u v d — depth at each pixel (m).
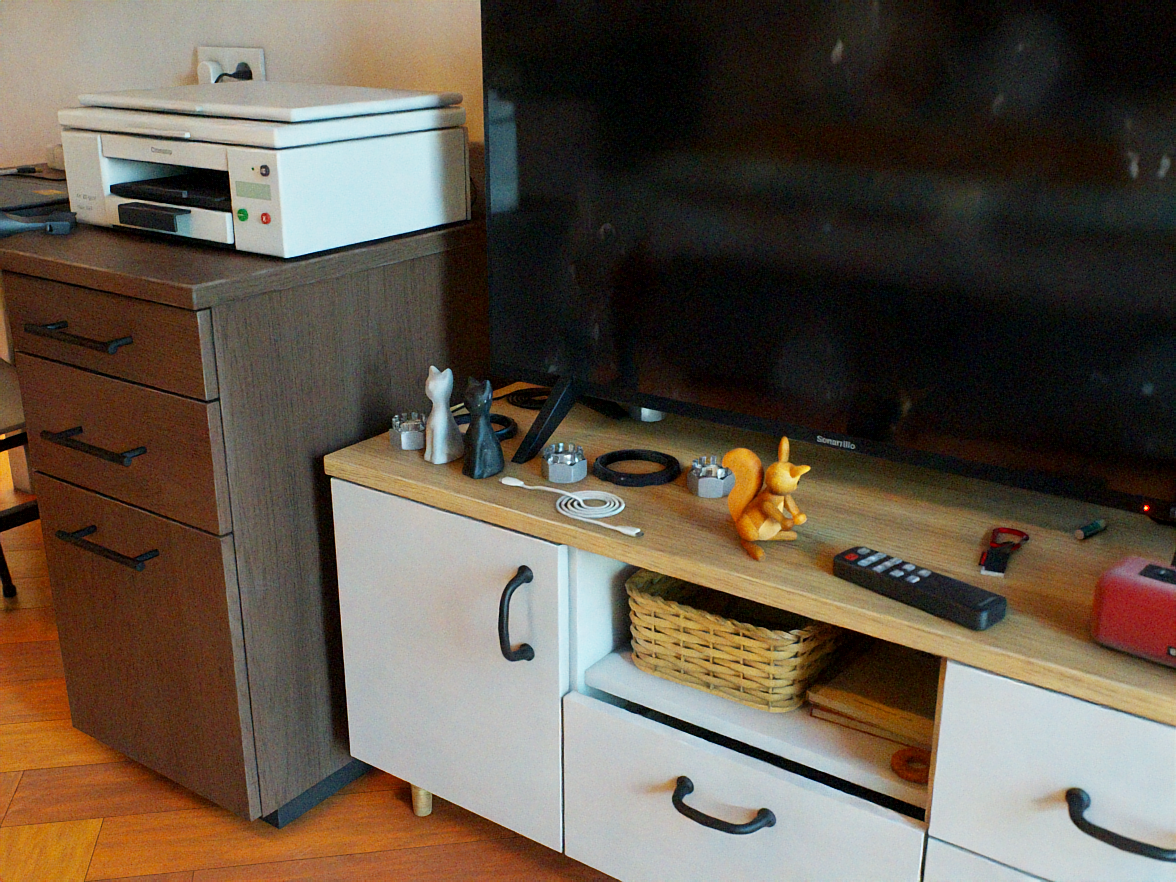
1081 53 1.121
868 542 1.296
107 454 1.503
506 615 1.371
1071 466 1.226
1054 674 1.063
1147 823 1.052
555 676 1.411
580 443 1.579
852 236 1.294
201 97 1.608
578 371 1.550
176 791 1.774
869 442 1.346
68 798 1.760
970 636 1.108
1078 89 1.130
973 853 1.161
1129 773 1.049
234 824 1.704
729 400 1.434
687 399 1.467
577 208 1.485
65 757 1.854
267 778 1.627
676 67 1.359
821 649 1.370
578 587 1.382
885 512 1.369
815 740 1.292
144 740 1.720
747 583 1.222
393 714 1.598
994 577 1.218
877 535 1.312
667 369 1.472
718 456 1.534
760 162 1.331
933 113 1.211
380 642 1.574
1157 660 1.051
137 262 1.491
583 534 1.328
